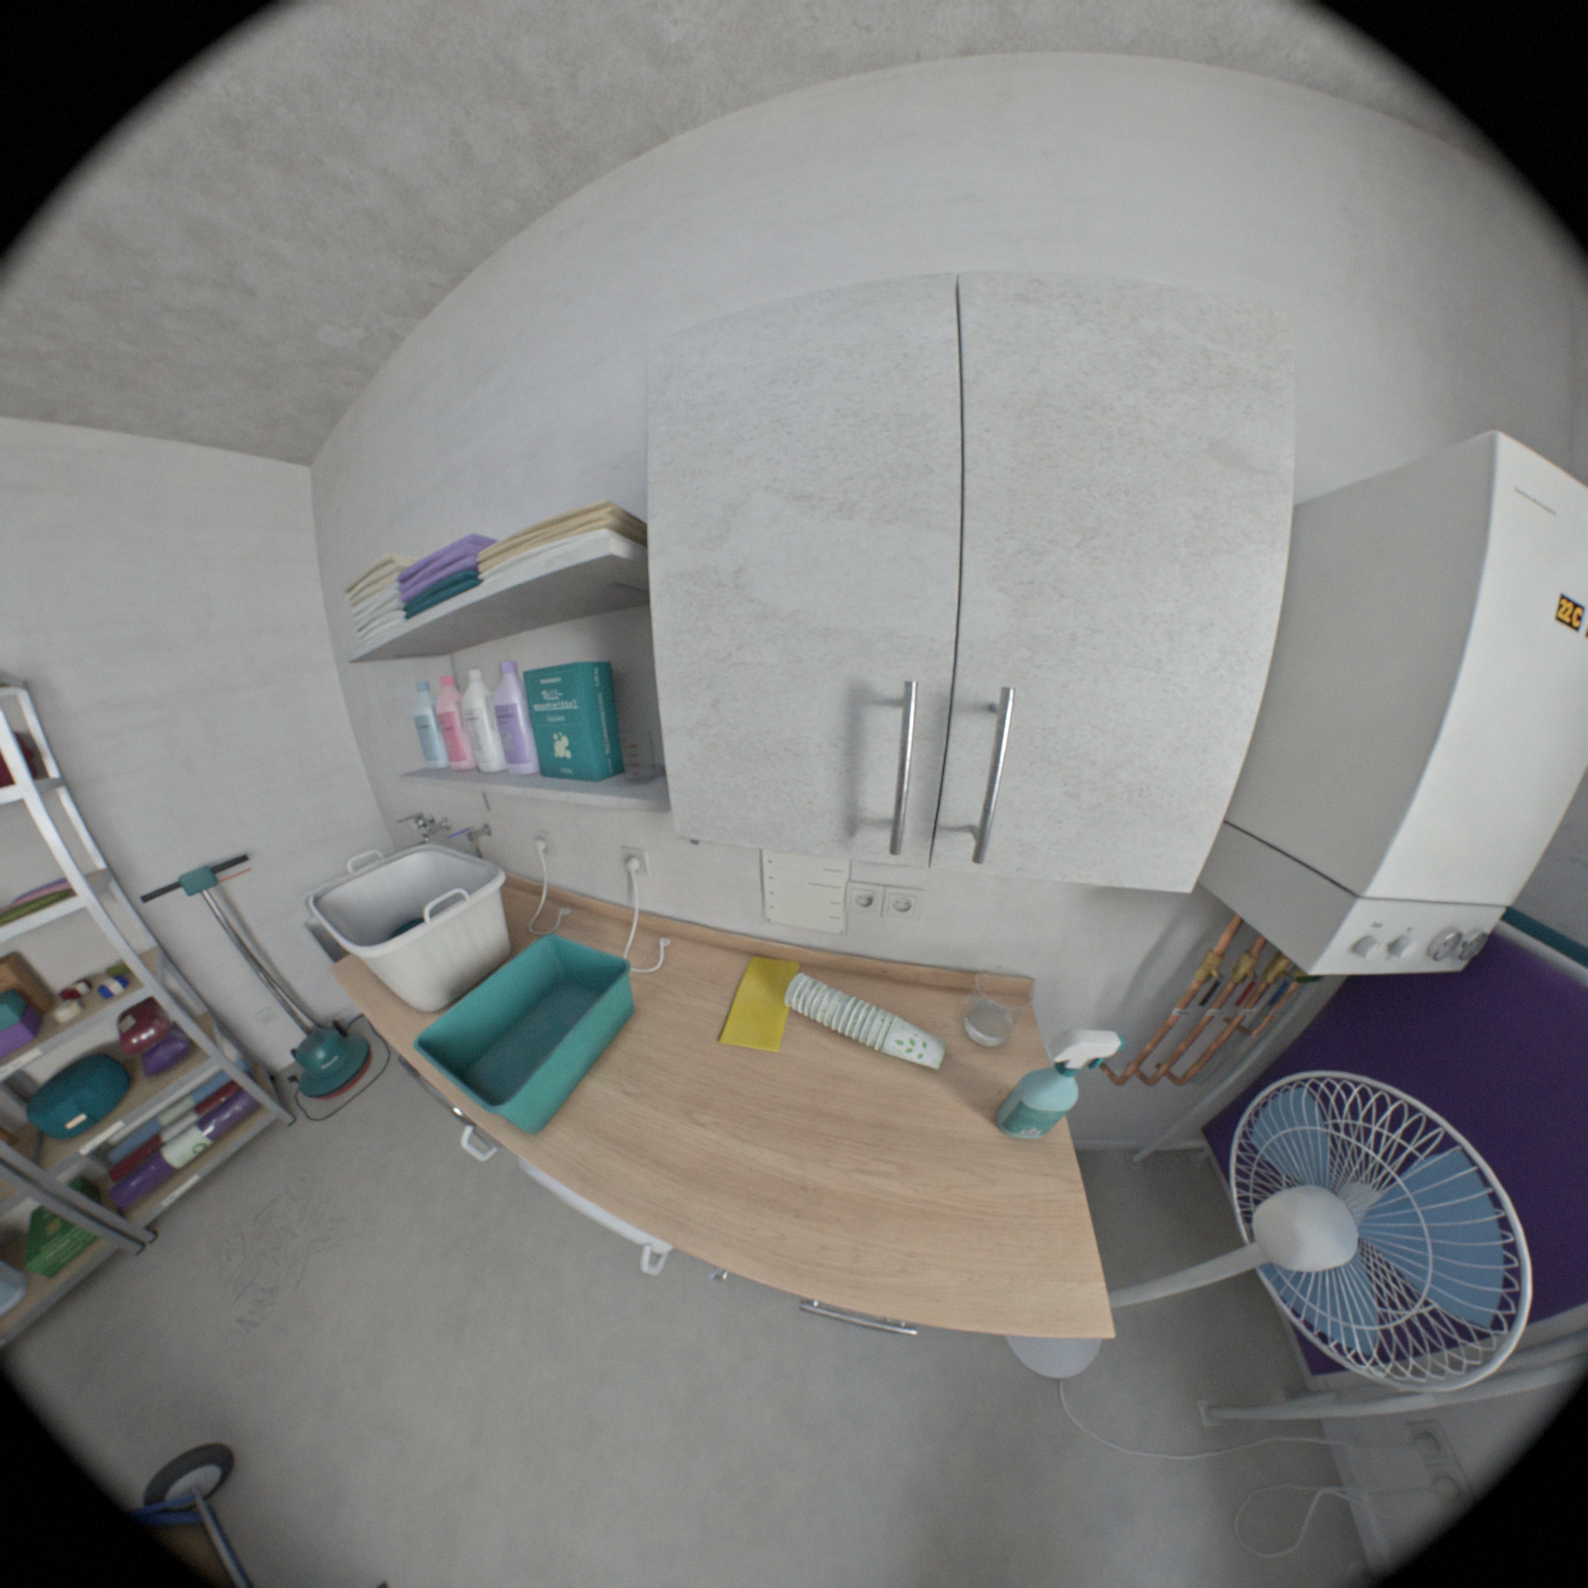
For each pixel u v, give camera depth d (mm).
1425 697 153
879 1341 519
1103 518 216
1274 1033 522
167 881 555
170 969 528
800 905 817
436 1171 777
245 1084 585
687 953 887
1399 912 208
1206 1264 256
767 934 888
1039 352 172
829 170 224
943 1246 315
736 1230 346
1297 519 266
